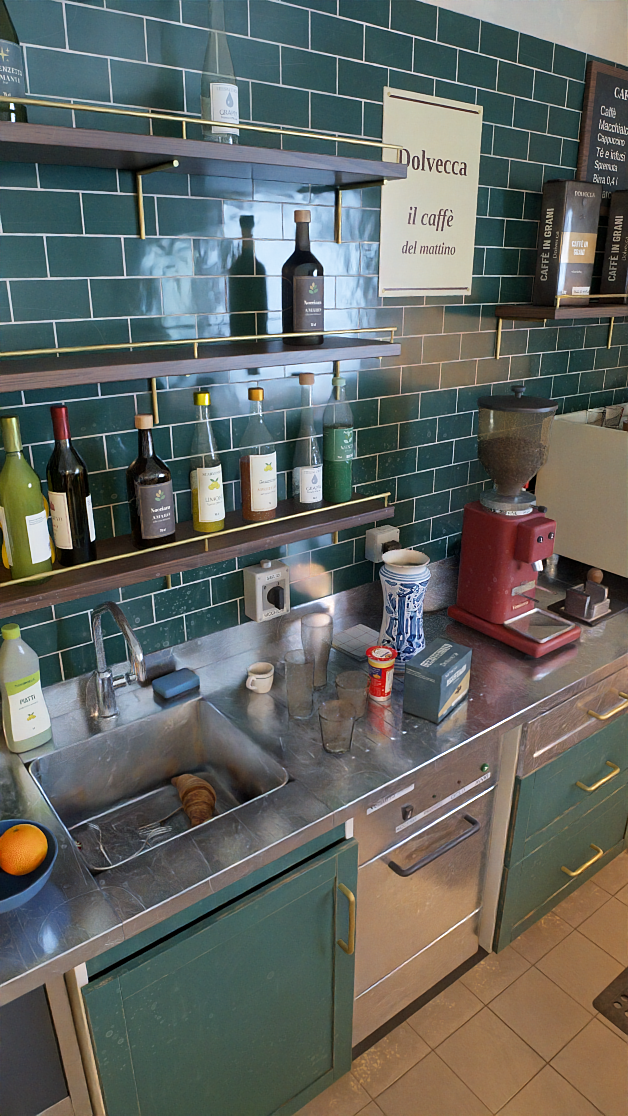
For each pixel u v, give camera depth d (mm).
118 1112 1198
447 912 1772
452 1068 1743
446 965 1855
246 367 1394
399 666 1748
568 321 2284
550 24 1888
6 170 1225
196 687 1689
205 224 1471
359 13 1536
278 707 1624
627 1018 1850
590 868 2135
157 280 1446
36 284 1311
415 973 1768
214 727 1641
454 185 1833
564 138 2032
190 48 1348
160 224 1415
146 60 1307
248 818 1292
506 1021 1857
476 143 1837
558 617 1921
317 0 1470
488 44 1771
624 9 2043
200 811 1539
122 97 1302
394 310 1840
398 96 1654
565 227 1929
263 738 1516
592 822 2052
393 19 1590
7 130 1034
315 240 1639
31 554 1280
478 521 1870
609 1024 1843
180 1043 1250
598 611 2011
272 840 1242
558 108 1983
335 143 1596
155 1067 1229
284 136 1518
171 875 1168
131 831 1539
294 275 1485
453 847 1601
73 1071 1188
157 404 1525
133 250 1399
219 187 1466
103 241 1360
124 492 1538
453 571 2284
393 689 1694
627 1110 1641
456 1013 1879
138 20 1278
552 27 1896
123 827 1550
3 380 1134
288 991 1398
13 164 1229
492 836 1824
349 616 2052
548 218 1958
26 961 1014
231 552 1500
